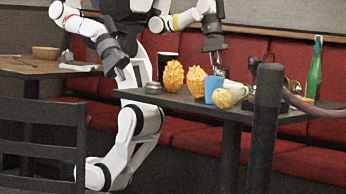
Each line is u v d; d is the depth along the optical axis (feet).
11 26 13.789
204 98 8.555
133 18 10.106
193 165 11.383
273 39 11.816
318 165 9.959
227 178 9.240
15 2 13.773
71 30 9.517
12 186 6.417
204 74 8.484
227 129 9.172
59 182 6.341
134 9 9.933
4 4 13.570
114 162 10.342
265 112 5.814
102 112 13.018
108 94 13.854
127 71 9.955
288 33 11.385
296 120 8.070
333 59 10.978
